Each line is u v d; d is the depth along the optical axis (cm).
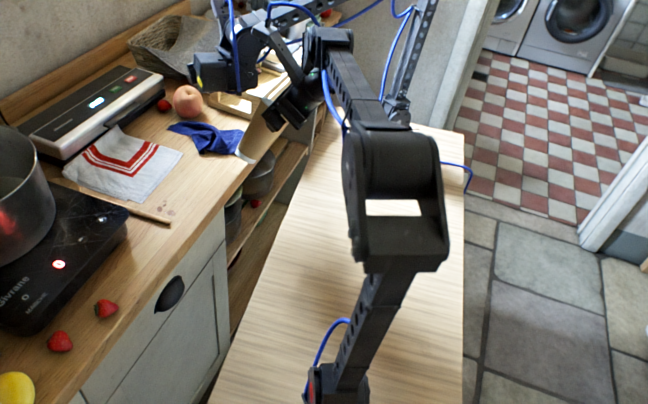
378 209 120.3
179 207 100.1
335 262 106.0
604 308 206.4
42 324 74.4
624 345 192.9
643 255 224.1
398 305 46.1
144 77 122.8
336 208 118.8
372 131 43.4
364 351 54.3
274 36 83.4
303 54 79.4
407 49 113.1
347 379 60.9
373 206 120.9
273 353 88.2
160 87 125.2
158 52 129.1
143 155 110.4
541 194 259.9
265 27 83.6
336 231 113.0
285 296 97.8
